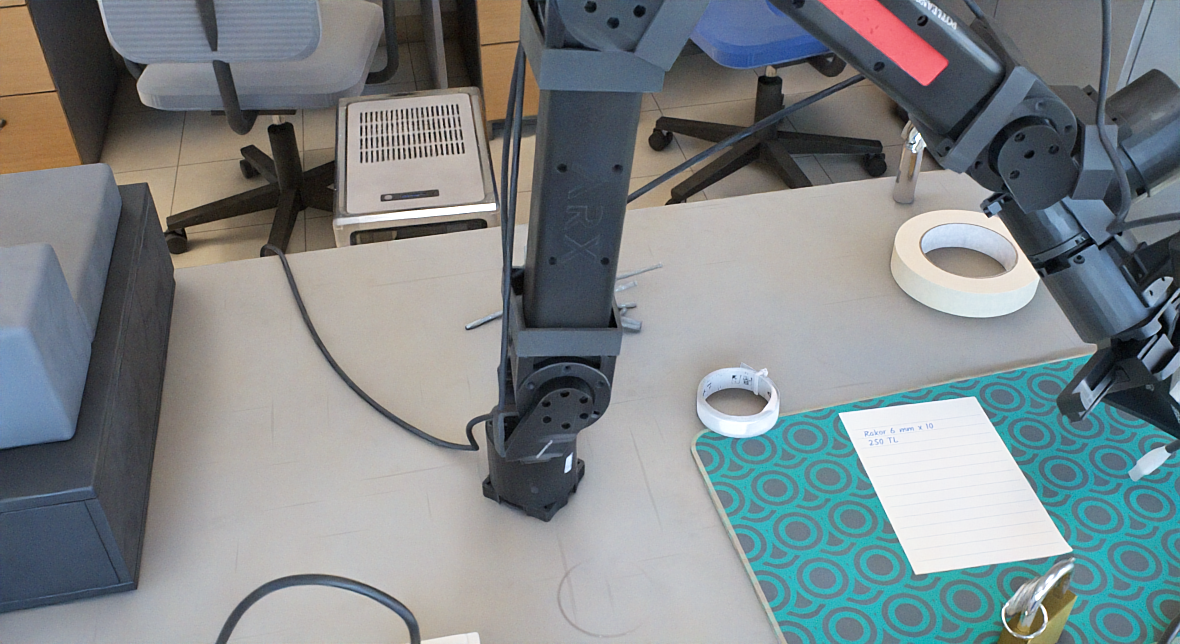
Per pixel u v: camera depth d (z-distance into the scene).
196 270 0.982
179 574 0.727
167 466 0.801
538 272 0.637
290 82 2.279
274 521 0.760
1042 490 0.760
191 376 0.875
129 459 0.737
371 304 0.940
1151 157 0.627
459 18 3.366
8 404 0.652
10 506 0.649
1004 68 0.589
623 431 0.818
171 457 0.808
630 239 1.003
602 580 0.716
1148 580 0.701
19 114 2.704
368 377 0.869
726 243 0.995
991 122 0.599
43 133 2.745
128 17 2.084
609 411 0.834
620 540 0.740
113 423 0.712
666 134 2.931
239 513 0.766
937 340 0.887
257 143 3.035
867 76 0.582
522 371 0.677
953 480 0.767
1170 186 2.240
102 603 0.711
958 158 0.612
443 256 0.990
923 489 0.761
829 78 3.245
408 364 0.880
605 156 0.591
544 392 0.680
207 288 0.962
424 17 3.269
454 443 0.801
